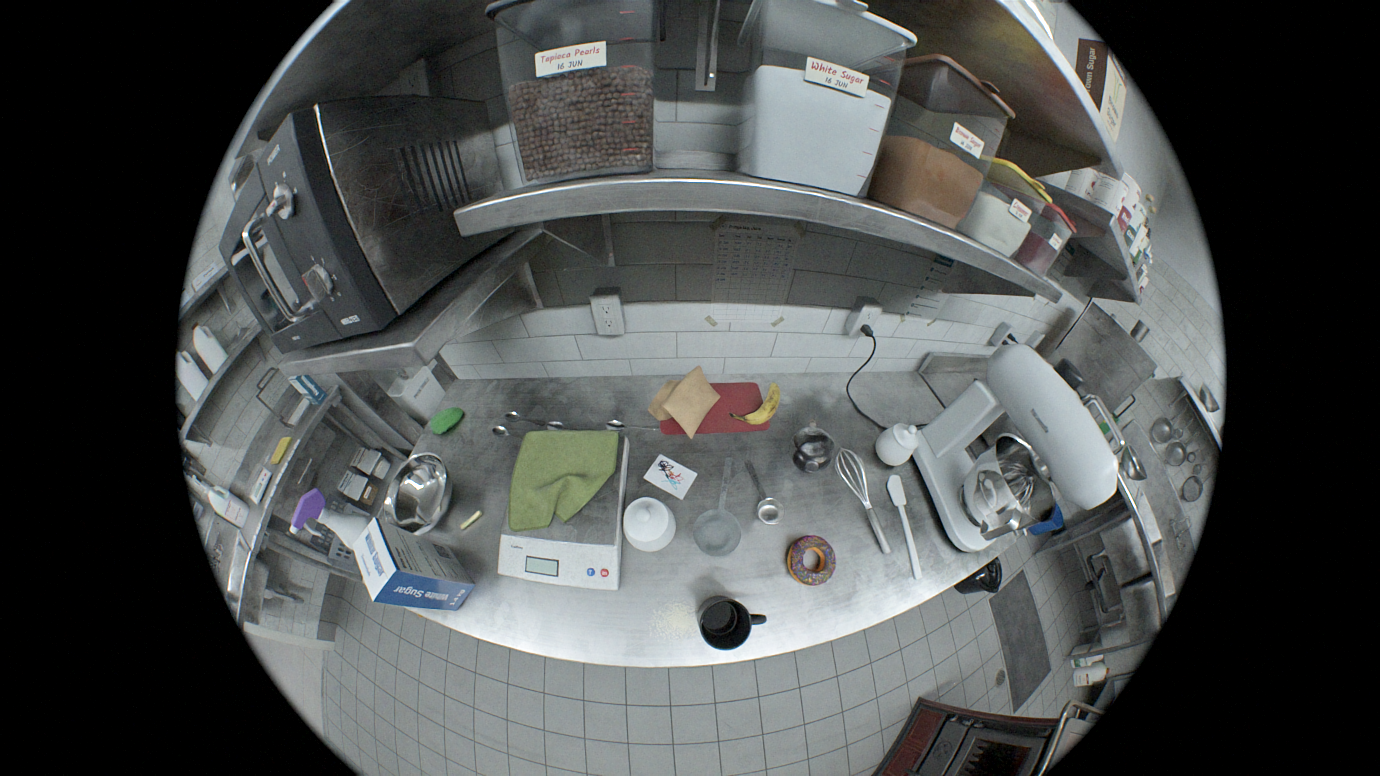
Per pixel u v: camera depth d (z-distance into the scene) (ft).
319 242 0.275
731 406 2.322
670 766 1.371
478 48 0.549
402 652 1.527
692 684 2.355
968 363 2.743
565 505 1.454
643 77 0.547
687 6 0.620
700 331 2.347
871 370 2.912
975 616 2.386
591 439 1.826
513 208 0.675
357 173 0.304
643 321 2.221
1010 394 1.102
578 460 1.698
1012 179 0.725
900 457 1.746
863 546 1.458
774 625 1.146
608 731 1.701
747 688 2.304
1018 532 1.266
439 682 1.473
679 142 1.238
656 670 2.482
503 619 1.007
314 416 1.610
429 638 1.950
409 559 0.754
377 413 2.901
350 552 1.872
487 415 2.087
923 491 1.712
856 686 2.112
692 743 1.672
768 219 1.632
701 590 1.304
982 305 2.163
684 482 1.810
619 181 0.678
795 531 1.569
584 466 1.671
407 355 0.610
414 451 1.691
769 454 2.003
